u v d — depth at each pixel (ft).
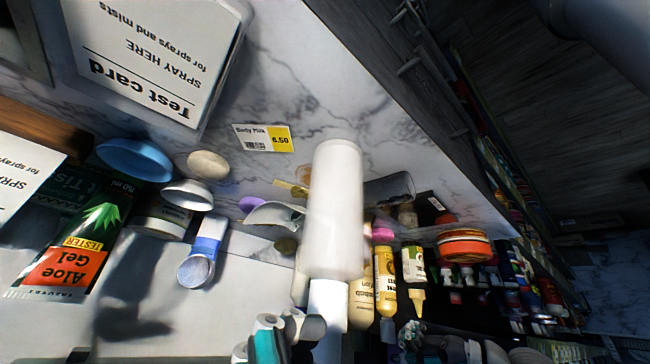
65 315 1.208
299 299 1.865
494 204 1.097
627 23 0.627
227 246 1.849
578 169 5.092
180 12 0.460
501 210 1.176
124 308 1.365
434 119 1.113
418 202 1.071
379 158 0.859
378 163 0.887
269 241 2.123
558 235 7.330
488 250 1.260
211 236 1.546
